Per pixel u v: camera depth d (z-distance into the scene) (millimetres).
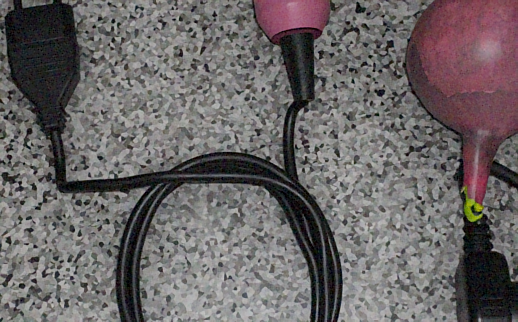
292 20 502
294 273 507
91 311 505
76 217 516
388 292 504
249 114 527
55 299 506
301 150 522
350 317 502
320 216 490
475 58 461
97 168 522
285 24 504
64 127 525
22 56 523
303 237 497
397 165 519
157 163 522
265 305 504
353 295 504
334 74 532
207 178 491
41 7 529
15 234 514
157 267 509
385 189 517
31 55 523
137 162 522
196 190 518
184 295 506
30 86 519
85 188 498
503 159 519
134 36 539
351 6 541
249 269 508
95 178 521
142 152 524
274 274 507
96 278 508
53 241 513
